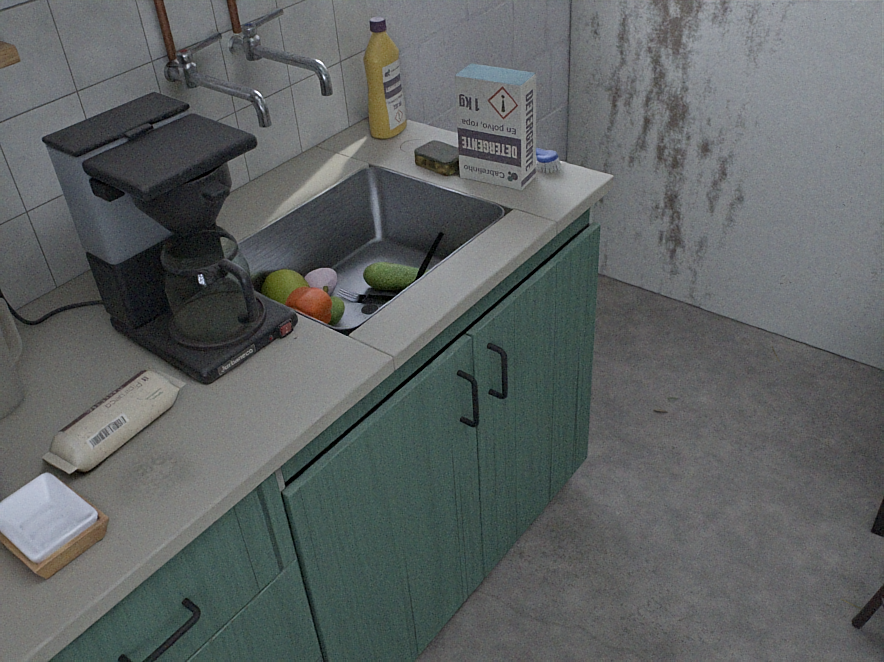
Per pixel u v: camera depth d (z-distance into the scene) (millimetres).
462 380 1537
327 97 1874
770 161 2419
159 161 1139
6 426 1231
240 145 1175
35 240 1447
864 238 2366
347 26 1850
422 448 1505
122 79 1474
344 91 1909
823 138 2295
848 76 2176
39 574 989
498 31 2313
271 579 1279
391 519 1503
